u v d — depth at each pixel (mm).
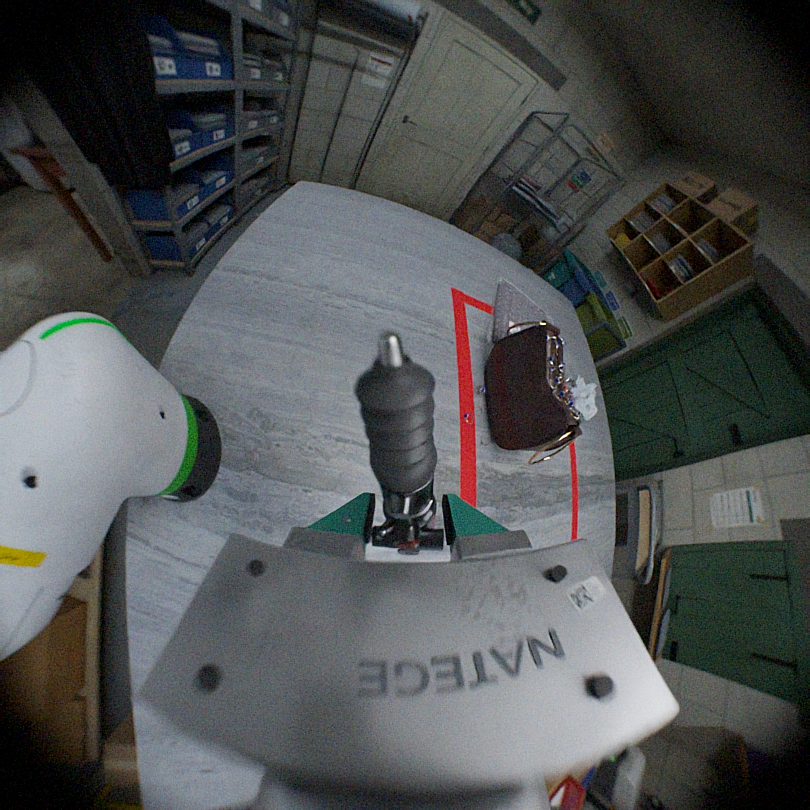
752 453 384
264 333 337
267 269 371
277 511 270
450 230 691
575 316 923
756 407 422
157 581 140
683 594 475
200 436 210
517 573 53
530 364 388
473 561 59
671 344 1049
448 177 1713
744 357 494
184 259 849
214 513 227
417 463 69
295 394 332
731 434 560
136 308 755
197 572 181
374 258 490
